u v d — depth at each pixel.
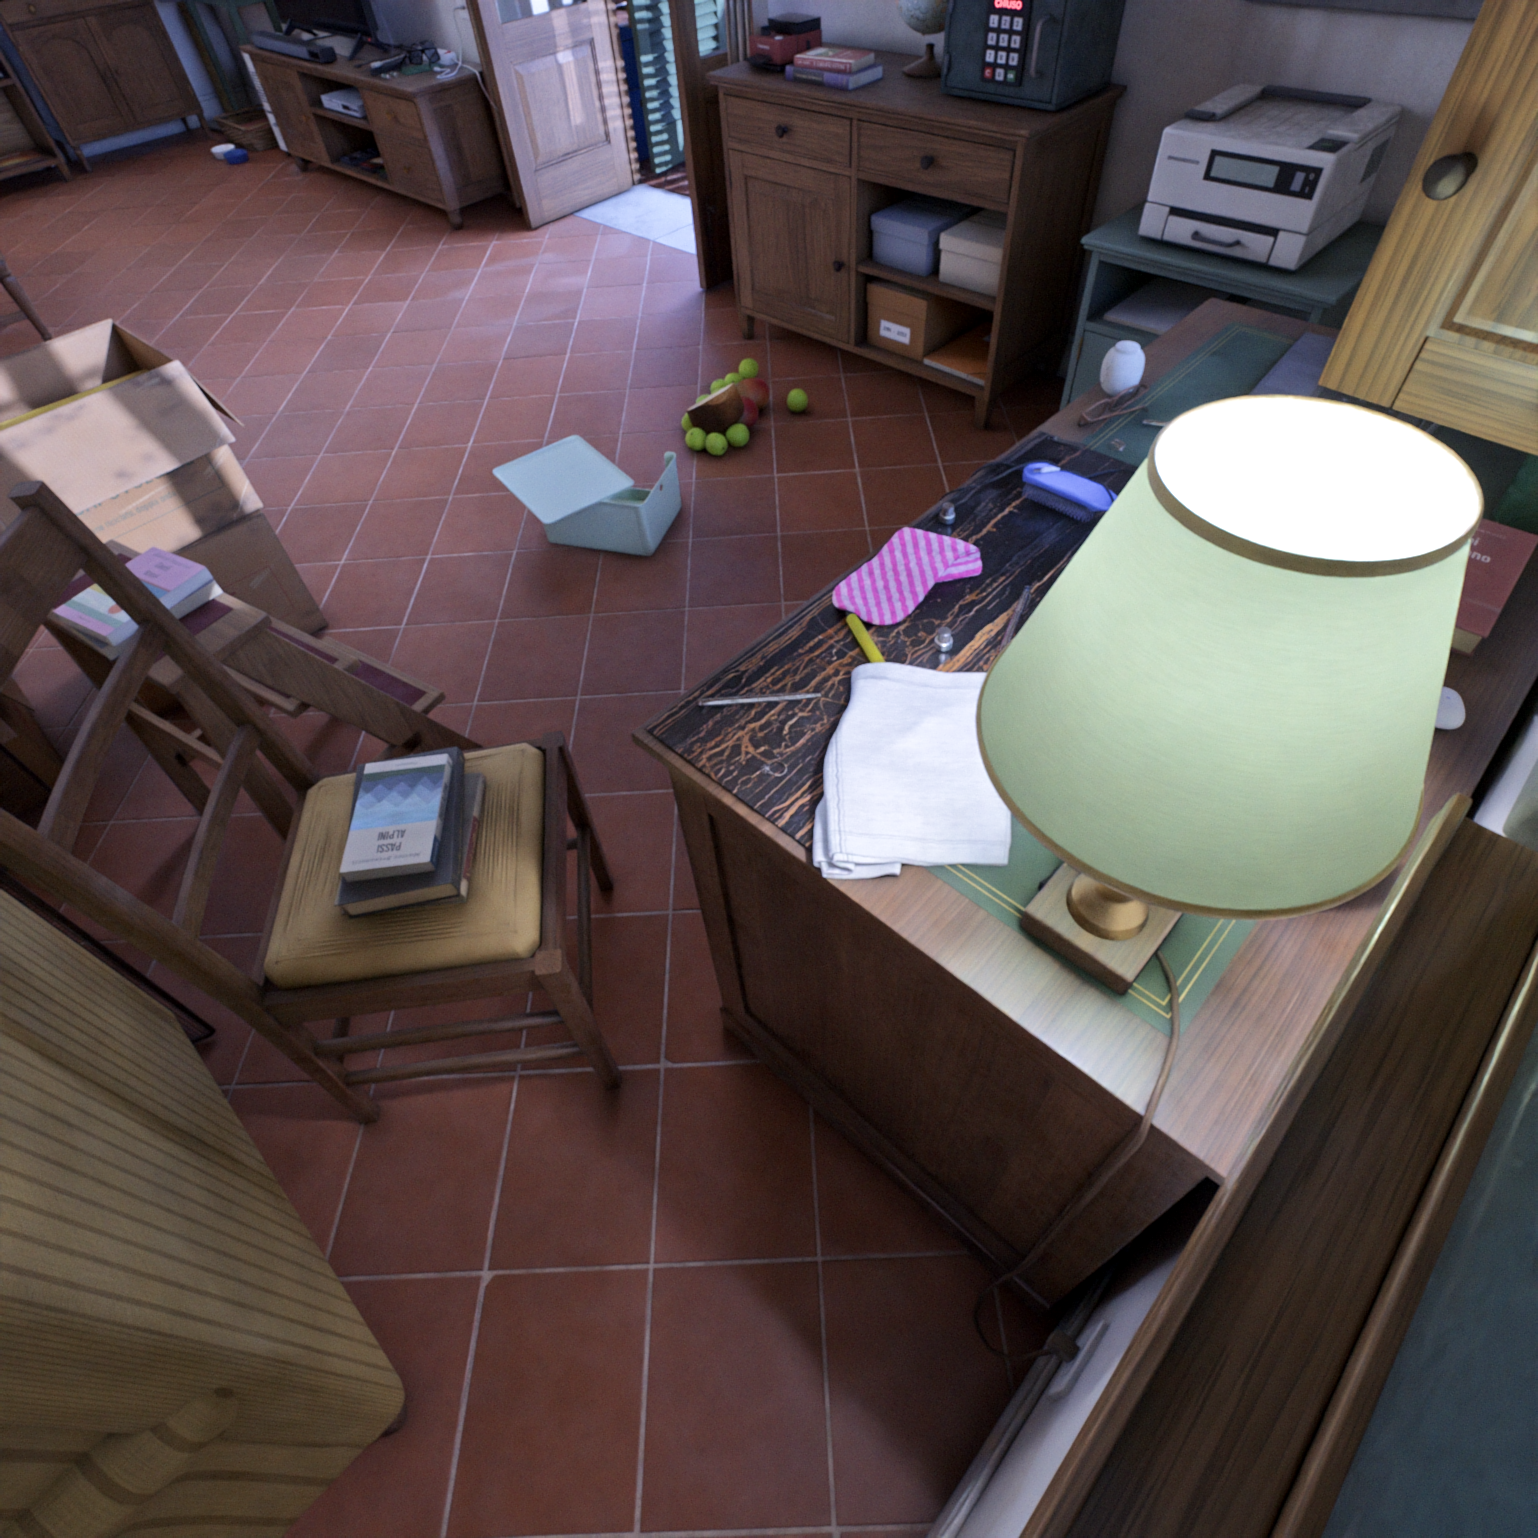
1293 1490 0.276
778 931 1.068
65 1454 0.668
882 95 2.371
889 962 0.886
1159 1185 0.747
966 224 2.519
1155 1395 0.293
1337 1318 0.304
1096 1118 0.770
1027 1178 0.973
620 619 2.247
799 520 2.483
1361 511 0.502
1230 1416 0.289
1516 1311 0.244
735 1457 1.143
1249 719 0.427
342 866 1.115
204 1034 1.554
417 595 2.361
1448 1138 0.340
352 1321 1.063
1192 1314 0.308
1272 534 0.559
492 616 2.285
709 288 3.531
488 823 1.252
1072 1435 0.750
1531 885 0.408
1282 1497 0.276
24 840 0.838
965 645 0.995
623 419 2.913
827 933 0.958
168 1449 0.708
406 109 3.837
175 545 1.940
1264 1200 0.329
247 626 1.366
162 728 1.586
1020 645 0.556
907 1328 1.223
